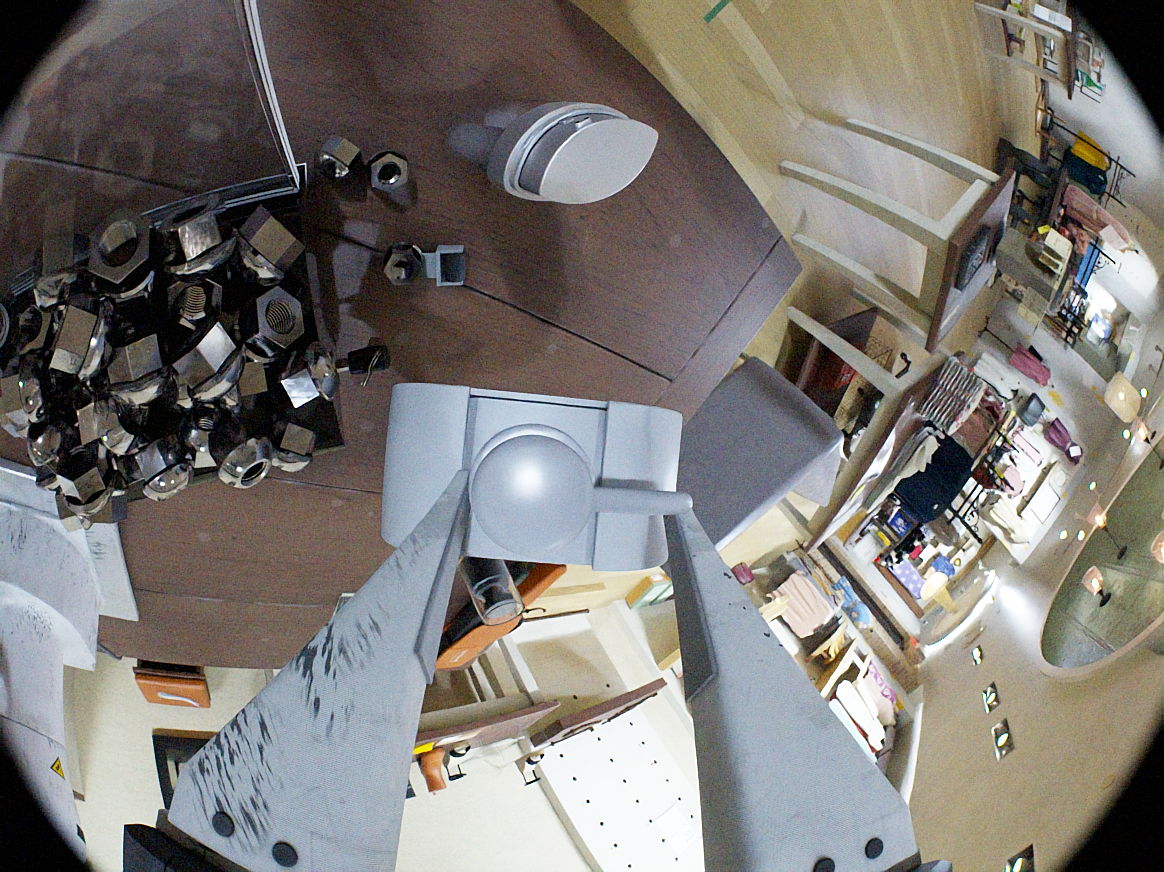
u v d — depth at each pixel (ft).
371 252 0.718
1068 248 2.058
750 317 1.395
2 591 0.261
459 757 4.758
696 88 3.118
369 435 0.985
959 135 5.198
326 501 1.040
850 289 6.645
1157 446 4.230
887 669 14.866
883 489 7.024
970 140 5.481
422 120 0.596
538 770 5.839
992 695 6.974
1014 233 2.813
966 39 3.348
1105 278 10.075
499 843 4.425
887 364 10.212
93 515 0.276
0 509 0.341
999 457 15.315
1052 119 6.532
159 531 0.780
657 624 10.937
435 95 0.574
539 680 7.438
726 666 0.257
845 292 6.620
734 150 3.773
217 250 0.260
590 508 0.333
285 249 0.330
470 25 0.503
